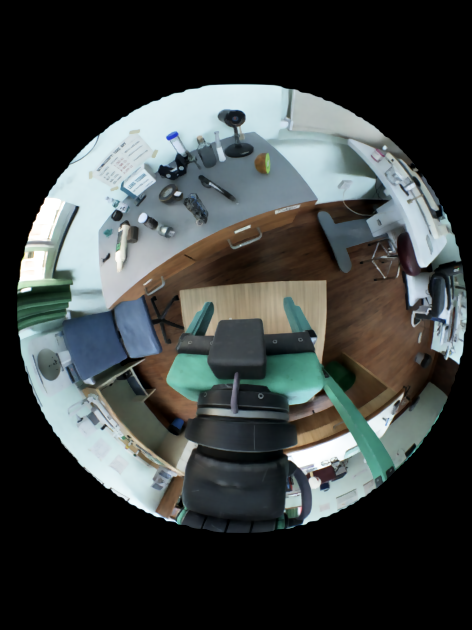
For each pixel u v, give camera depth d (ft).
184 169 0.671
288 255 3.185
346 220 2.761
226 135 0.602
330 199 2.342
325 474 1.437
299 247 3.115
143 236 0.874
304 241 3.072
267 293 1.390
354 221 2.437
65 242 0.561
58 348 1.205
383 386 1.467
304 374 0.211
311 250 3.083
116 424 1.874
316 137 0.597
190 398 0.279
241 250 3.310
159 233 0.781
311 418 3.190
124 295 1.021
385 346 3.073
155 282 1.286
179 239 0.843
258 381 0.215
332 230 2.602
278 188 0.706
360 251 2.847
